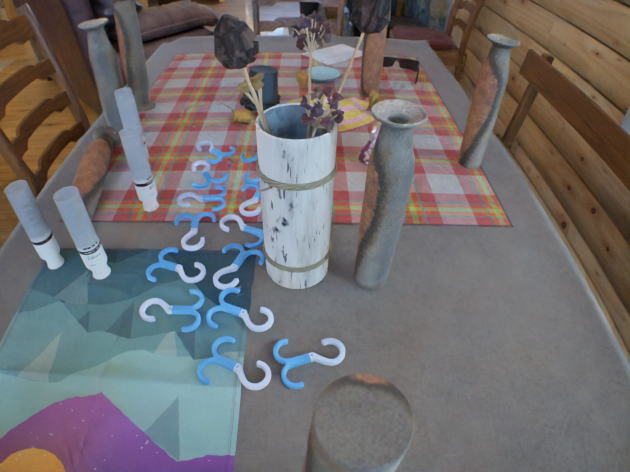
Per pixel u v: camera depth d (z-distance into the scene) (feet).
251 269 2.262
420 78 4.323
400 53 4.929
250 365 1.839
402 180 1.681
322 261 2.088
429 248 2.407
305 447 1.573
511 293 2.161
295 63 4.548
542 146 6.276
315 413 0.702
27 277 2.177
